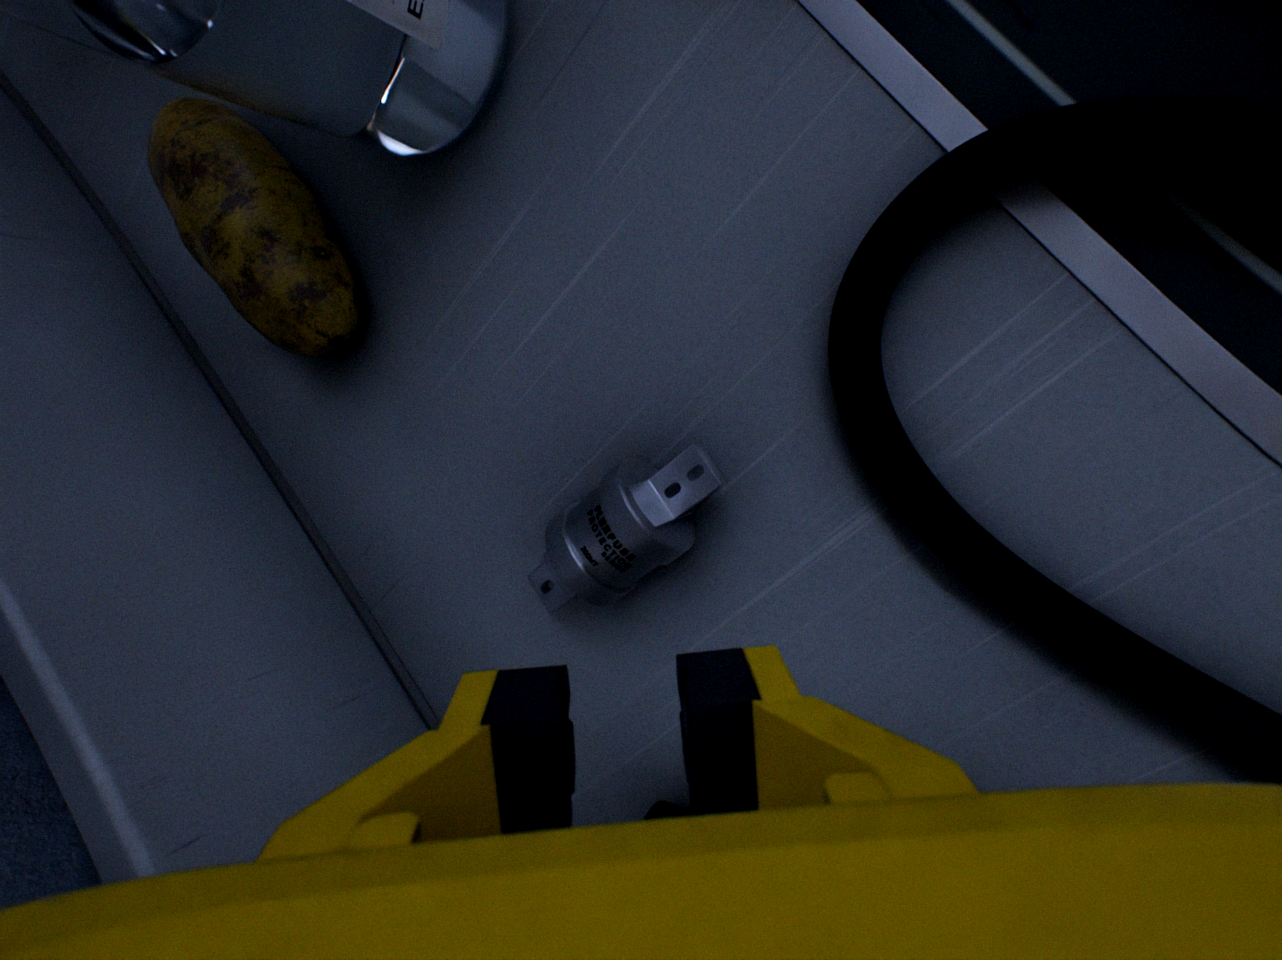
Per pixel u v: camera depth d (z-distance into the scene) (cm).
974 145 15.0
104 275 29.3
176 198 23.8
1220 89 14.3
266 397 28.1
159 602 22.4
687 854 5.3
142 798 19.0
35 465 22.7
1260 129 12.9
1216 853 5.1
